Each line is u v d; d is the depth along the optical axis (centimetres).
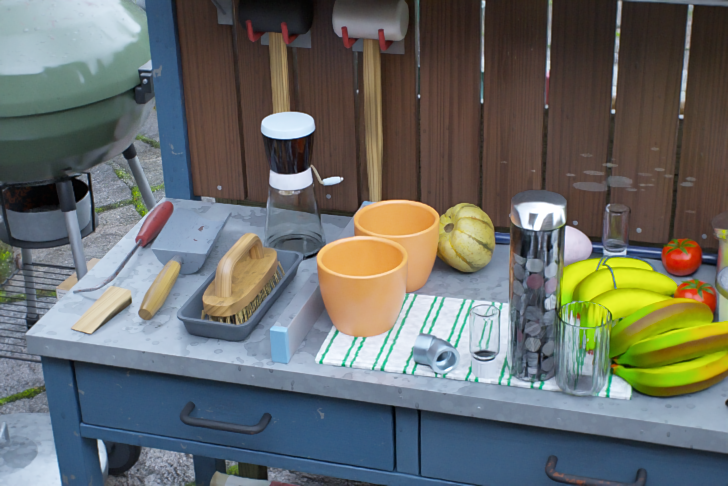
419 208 188.4
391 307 172.0
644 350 158.6
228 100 206.7
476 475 169.8
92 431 185.8
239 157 210.7
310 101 202.6
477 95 194.3
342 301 170.5
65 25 256.5
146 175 425.6
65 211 271.0
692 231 194.0
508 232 222.0
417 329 175.7
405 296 183.8
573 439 163.1
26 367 323.5
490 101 194.1
